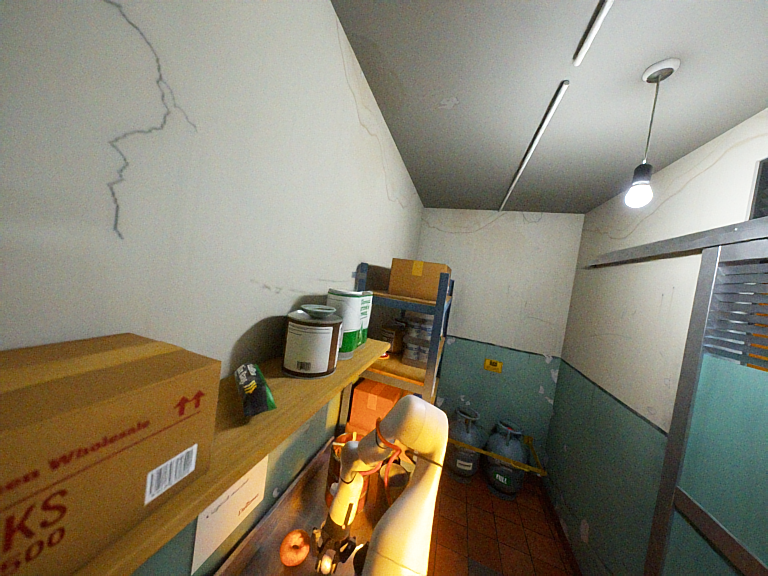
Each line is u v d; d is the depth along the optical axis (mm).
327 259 902
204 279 481
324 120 767
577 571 1500
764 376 731
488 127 1168
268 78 553
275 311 682
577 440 1709
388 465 454
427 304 1052
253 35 504
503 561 1552
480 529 1739
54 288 304
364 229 1183
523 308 2259
